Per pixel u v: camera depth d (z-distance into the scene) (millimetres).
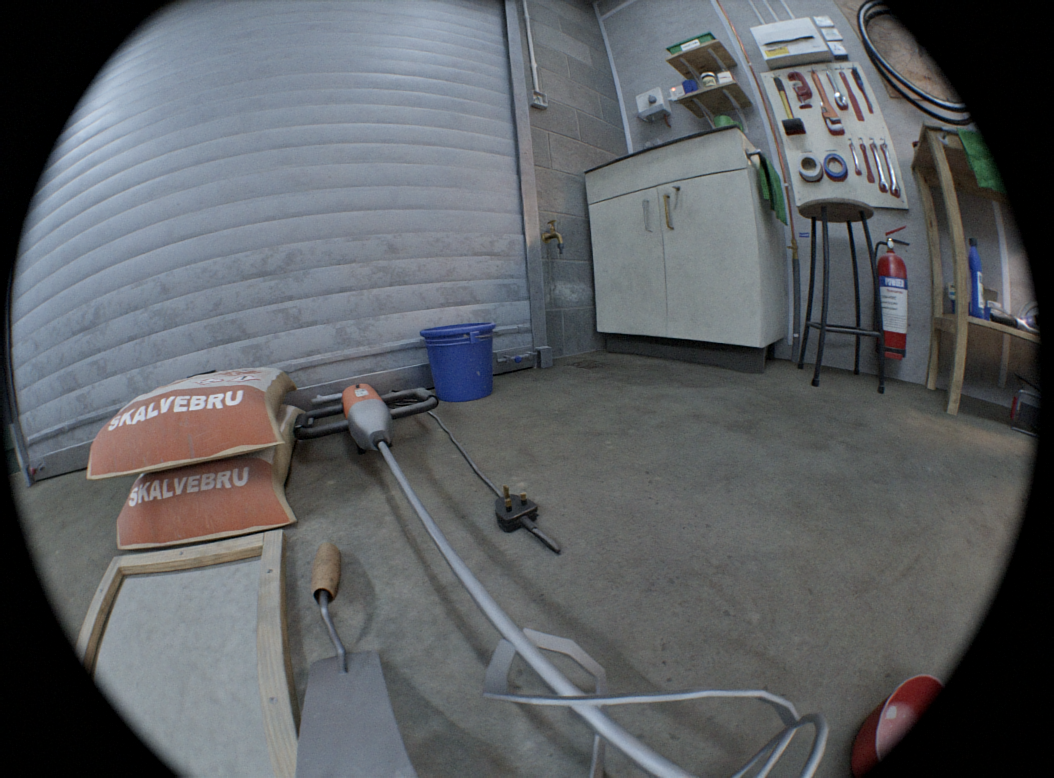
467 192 1064
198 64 308
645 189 1132
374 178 870
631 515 379
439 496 458
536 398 913
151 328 516
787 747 54
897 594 108
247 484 339
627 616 231
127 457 198
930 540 124
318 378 879
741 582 231
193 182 509
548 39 1146
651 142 1407
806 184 844
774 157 930
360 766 70
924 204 363
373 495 458
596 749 108
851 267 798
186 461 264
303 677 149
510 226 1188
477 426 734
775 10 436
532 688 170
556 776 94
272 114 601
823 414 560
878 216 609
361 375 950
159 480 264
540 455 573
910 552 136
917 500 193
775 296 1000
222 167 561
